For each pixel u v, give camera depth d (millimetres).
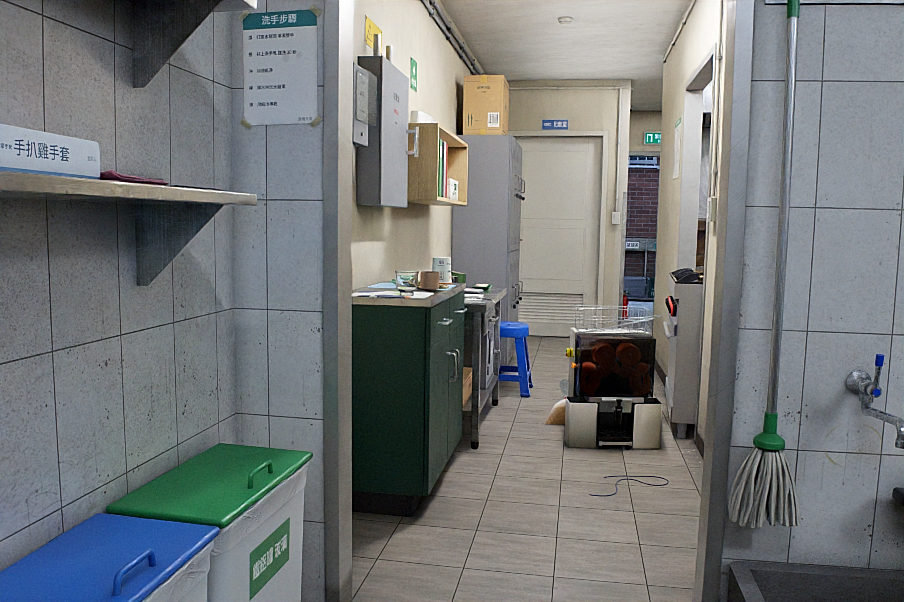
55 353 1260
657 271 5819
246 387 1956
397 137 3171
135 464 1511
